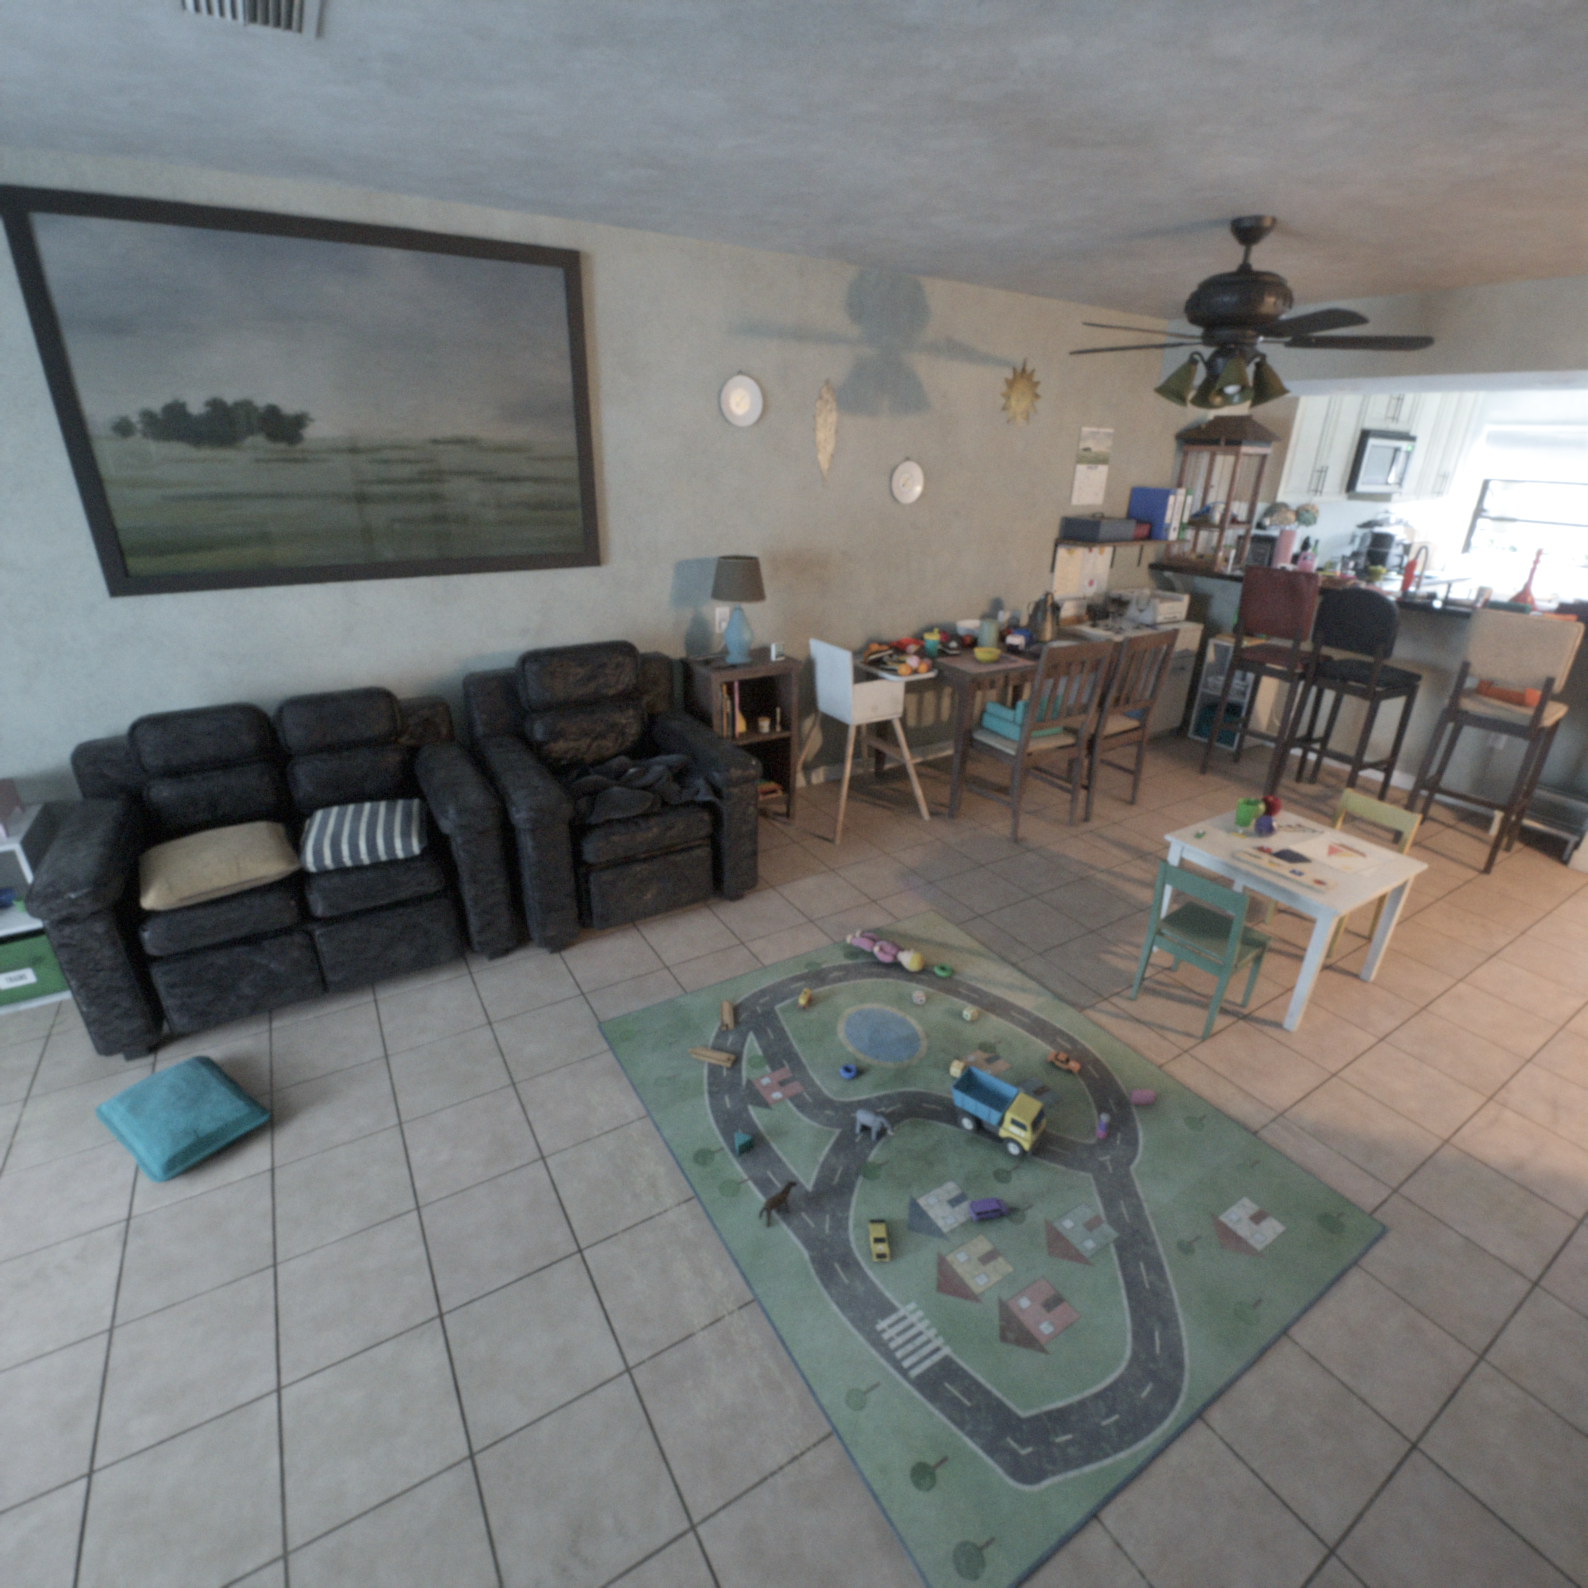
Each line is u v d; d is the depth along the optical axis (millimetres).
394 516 2876
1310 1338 1633
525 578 3208
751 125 1981
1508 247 2757
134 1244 1769
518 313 2852
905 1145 2091
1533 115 1720
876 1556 1292
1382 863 2598
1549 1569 1262
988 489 4304
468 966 2785
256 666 2823
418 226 2617
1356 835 3908
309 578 2789
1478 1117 2204
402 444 2809
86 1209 1845
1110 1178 2002
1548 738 3526
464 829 2525
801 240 3077
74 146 2090
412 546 2942
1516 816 3694
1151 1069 2367
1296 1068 2385
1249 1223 1883
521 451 3022
